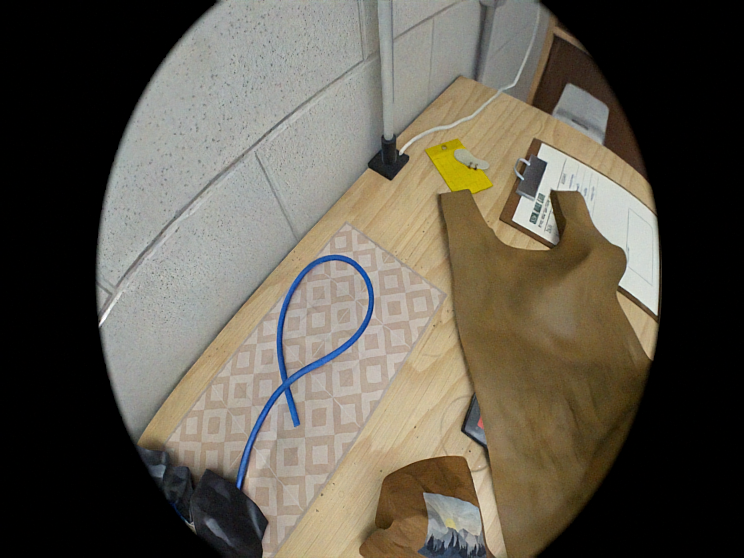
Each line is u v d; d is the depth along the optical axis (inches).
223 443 11.37
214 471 10.82
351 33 11.89
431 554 7.24
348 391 12.15
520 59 39.89
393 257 15.13
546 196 16.23
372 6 11.94
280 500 10.29
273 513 10.06
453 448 10.84
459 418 11.35
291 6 8.87
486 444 10.24
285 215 14.46
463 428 10.67
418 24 15.46
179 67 6.89
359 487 10.44
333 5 10.27
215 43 7.46
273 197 13.14
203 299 12.27
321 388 12.29
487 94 21.89
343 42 11.81
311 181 14.89
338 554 9.34
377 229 16.13
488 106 21.06
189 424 11.77
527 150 18.46
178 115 7.71
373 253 15.36
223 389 12.48
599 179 16.72
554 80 57.62
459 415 11.40
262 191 12.39
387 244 15.60
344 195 17.54
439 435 11.11
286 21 9.08
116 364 9.18
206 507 8.66
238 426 11.69
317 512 10.08
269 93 10.19
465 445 10.85
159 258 9.44
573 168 17.26
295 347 13.23
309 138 13.23
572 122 34.61
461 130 19.76
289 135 12.11
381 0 10.47
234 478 10.69
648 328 12.07
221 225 11.32
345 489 10.43
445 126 19.72
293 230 15.58
